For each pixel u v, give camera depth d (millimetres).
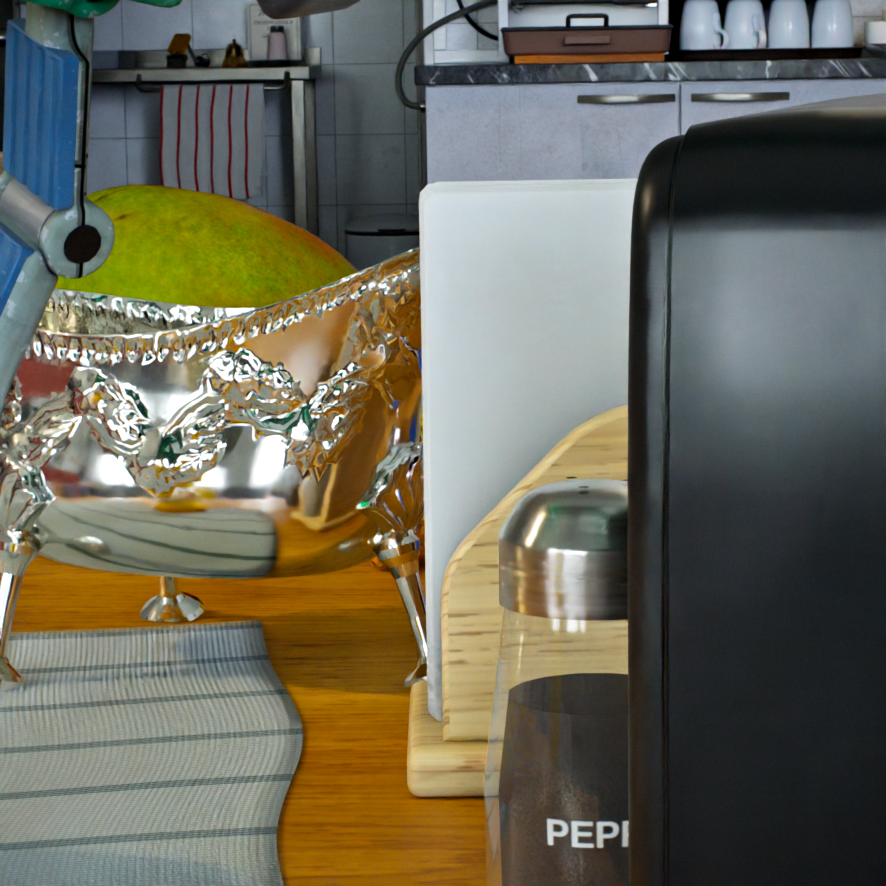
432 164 4147
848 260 308
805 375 310
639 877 327
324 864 526
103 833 547
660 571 320
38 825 554
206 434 651
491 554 569
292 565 663
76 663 701
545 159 4143
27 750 615
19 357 498
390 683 677
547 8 4311
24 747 618
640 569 321
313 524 655
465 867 523
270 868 522
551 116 4132
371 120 7426
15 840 543
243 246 863
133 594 794
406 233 7171
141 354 655
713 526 315
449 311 579
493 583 570
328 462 654
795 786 316
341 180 7454
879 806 314
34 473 669
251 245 865
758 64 4102
